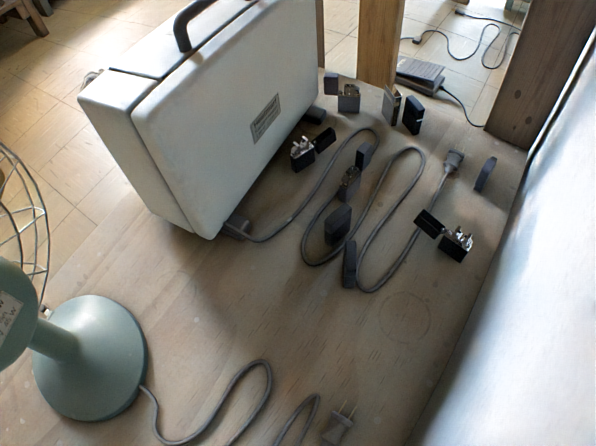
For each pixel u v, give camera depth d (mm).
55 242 748
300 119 604
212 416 374
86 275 477
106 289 465
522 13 1197
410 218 498
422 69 909
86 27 1314
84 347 375
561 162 347
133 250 495
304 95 553
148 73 324
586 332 148
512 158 547
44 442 356
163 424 374
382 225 495
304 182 539
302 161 536
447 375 407
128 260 487
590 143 265
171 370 407
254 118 446
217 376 402
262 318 437
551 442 125
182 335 429
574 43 379
